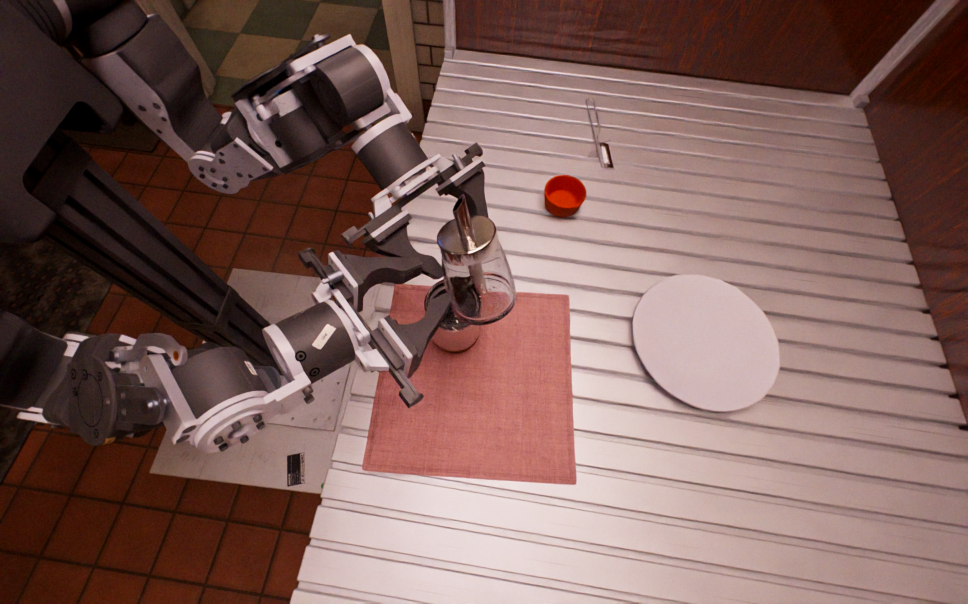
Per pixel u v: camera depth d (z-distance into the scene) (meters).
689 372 0.621
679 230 0.742
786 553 0.533
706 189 0.777
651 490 0.560
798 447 0.588
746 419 0.602
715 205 0.762
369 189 1.720
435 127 0.829
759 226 0.745
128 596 1.129
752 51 0.846
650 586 0.515
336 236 1.621
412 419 0.592
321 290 0.383
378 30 2.147
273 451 0.845
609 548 0.542
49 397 0.367
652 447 0.595
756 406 0.610
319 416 0.866
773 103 0.877
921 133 0.740
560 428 0.591
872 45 0.804
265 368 0.356
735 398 0.599
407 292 0.675
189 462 0.833
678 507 0.552
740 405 0.591
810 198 0.774
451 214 0.742
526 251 0.713
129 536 1.188
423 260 0.432
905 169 0.761
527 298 0.675
